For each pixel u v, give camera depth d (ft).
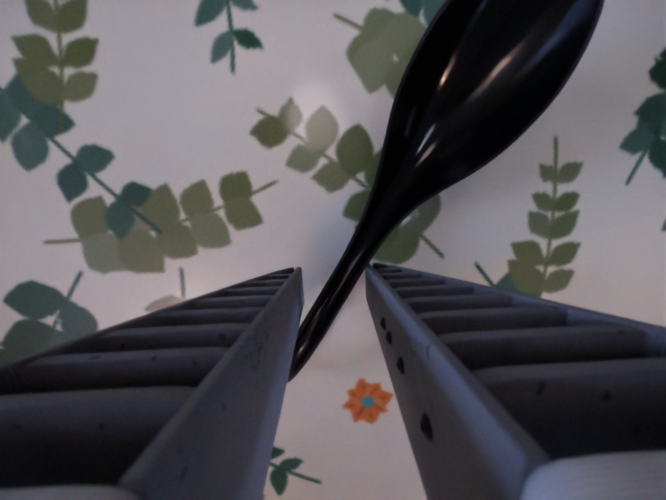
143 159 0.325
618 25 0.325
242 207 0.337
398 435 0.385
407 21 0.316
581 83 0.332
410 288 0.198
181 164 0.328
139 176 0.328
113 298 0.346
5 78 0.309
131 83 0.314
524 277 0.361
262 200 0.337
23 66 0.308
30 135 0.318
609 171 0.347
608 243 0.359
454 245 0.352
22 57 0.307
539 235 0.355
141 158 0.325
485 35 0.260
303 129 0.328
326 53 0.318
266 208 0.338
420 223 0.347
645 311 0.374
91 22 0.305
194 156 0.327
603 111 0.337
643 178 0.350
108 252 0.338
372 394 0.375
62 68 0.310
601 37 0.326
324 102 0.324
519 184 0.345
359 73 0.322
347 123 0.328
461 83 0.293
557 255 0.359
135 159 0.325
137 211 0.333
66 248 0.336
